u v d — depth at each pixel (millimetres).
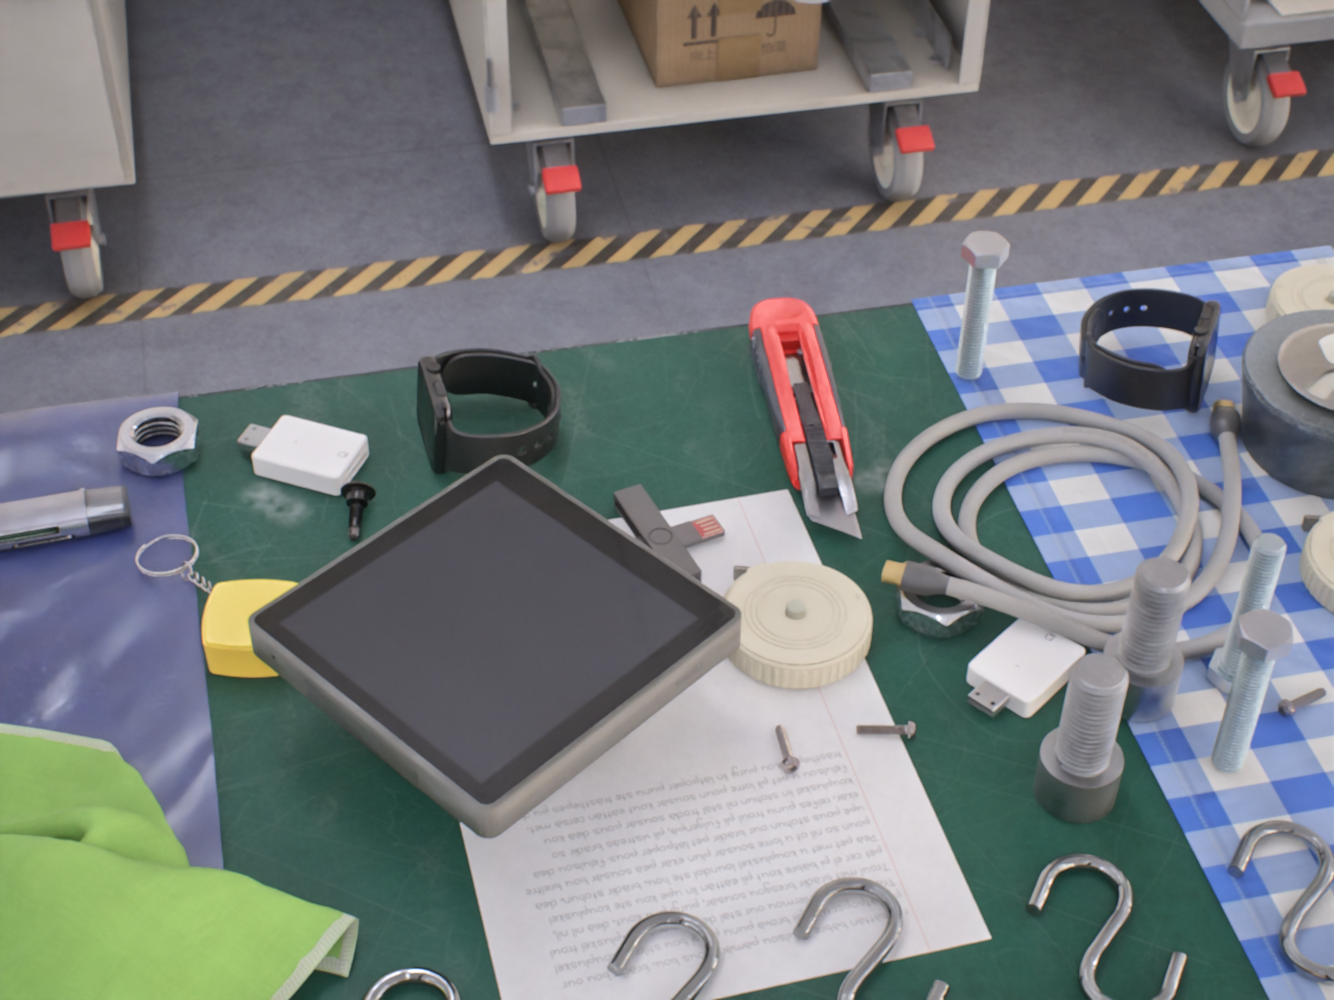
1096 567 843
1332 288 966
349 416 910
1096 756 729
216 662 788
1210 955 704
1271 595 762
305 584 755
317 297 2300
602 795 752
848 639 795
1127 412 917
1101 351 908
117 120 2124
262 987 673
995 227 2417
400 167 2496
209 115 2577
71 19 2019
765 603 809
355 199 2444
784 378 904
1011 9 2799
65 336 2242
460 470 869
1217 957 703
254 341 2240
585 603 749
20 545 841
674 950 702
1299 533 860
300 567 839
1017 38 2742
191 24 2743
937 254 2375
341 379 929
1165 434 906
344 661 726
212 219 2410
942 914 715
